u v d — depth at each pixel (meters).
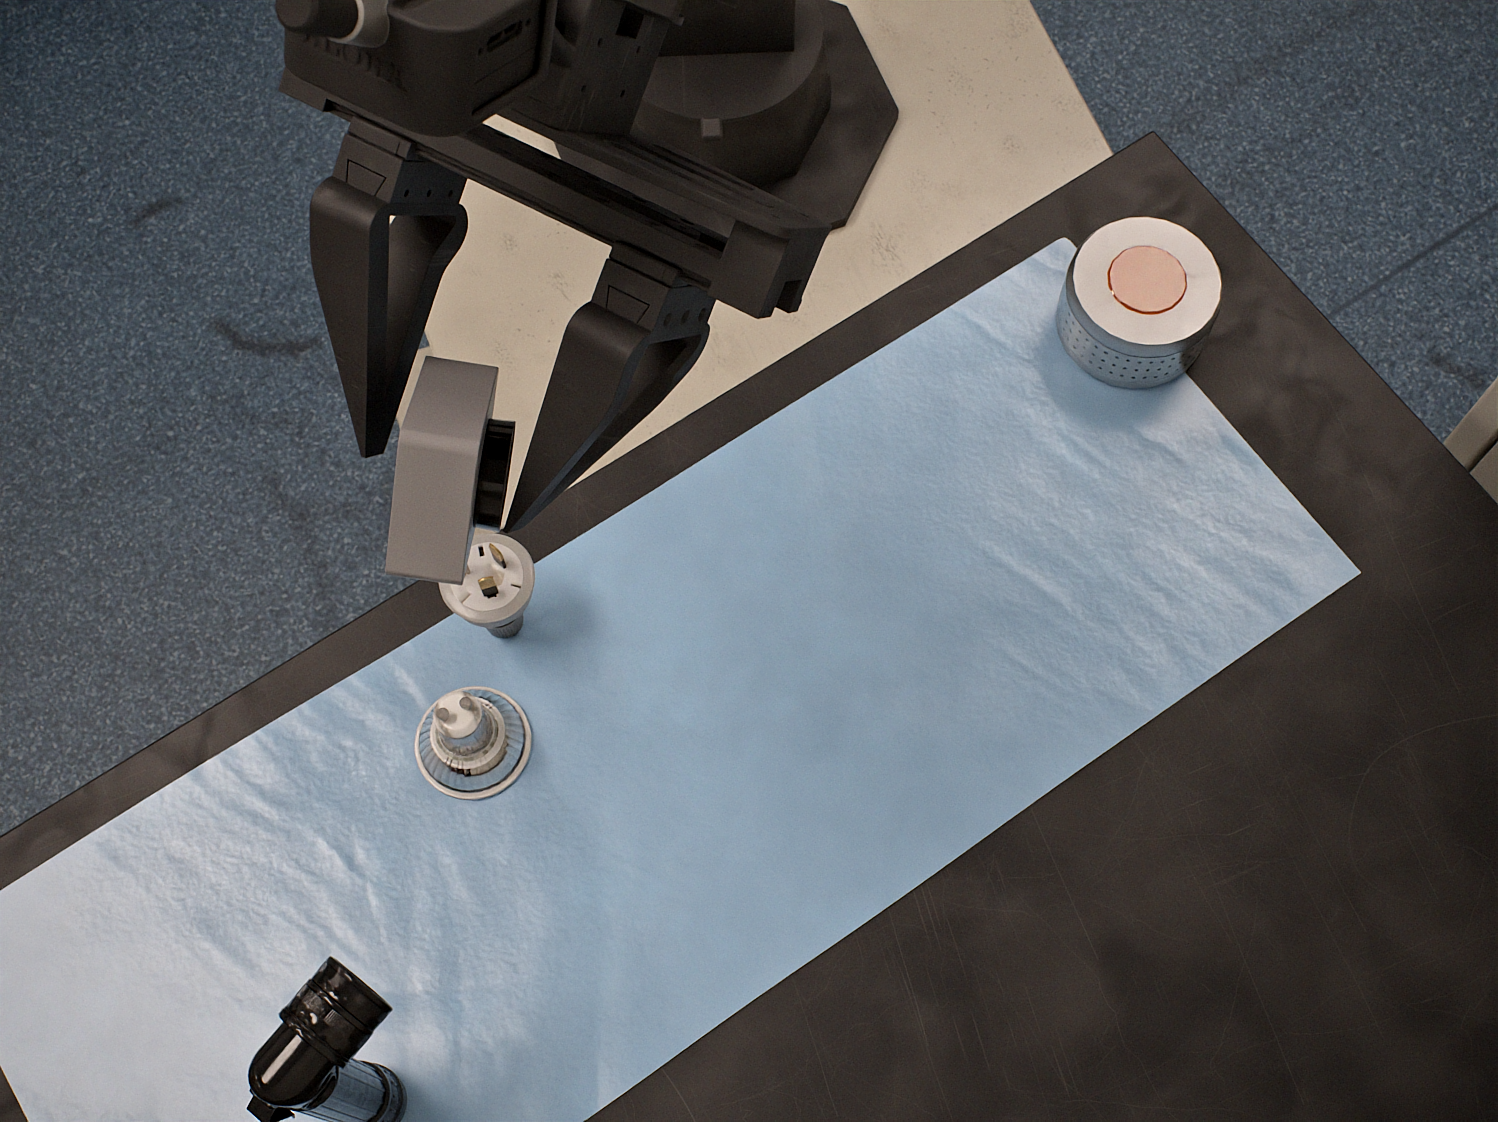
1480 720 0.754
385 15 0.355
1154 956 0.719
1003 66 1.099
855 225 1.057
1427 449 0.802
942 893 0.730
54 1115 0.700
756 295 0.441
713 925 0.725
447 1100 0.701
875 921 0.726
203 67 1.862
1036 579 0.780
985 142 1.078
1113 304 0.785
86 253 1.779
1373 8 1.873
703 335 0.489
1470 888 0.728
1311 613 0.773
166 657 1.618
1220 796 0.743
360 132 0.469
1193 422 0.807
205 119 1.838
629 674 0.766
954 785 0.746
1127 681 0.762
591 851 0.737
